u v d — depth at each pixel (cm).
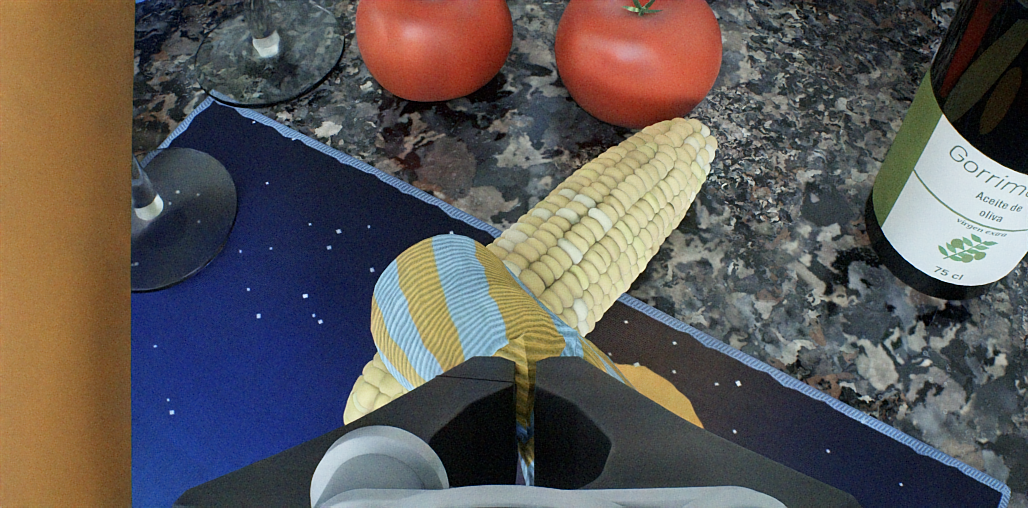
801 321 32.8
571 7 35.6
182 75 40.7
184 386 31.8
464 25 35.2
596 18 34.1
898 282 33.6
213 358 32.4
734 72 39.8
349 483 9.1
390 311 21.8
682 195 32.2
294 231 35.4
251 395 31.6
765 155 37.2
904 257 32.2
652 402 15.0
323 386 31.7
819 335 32.5
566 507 7.5
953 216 28.9
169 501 29.3
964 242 29.5
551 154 37.4
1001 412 30.4
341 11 42.7
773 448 30.0
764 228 35.2
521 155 37.4
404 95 37.5
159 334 33.0
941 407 30.6
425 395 15.5
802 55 40.4
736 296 33.5
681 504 8.3
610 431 13.6
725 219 35.4
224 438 30.6
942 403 30.7
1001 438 29.8
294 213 35.9
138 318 33.3
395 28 34.9
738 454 12.4
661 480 11.6
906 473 29.2
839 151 37.2
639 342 32.4
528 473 18.6
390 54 35.4
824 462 29.6
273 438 30.6
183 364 32.3
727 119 38.3
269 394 31.6
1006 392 30.8
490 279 20.5
